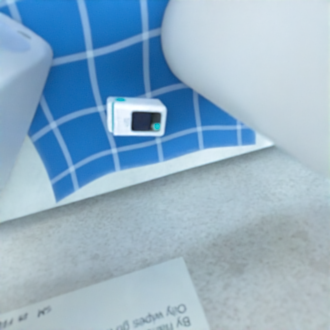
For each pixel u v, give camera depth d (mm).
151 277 233
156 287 224
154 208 317
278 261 227
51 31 220
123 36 236
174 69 243
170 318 199
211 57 140
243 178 338
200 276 228
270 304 197
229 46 119
